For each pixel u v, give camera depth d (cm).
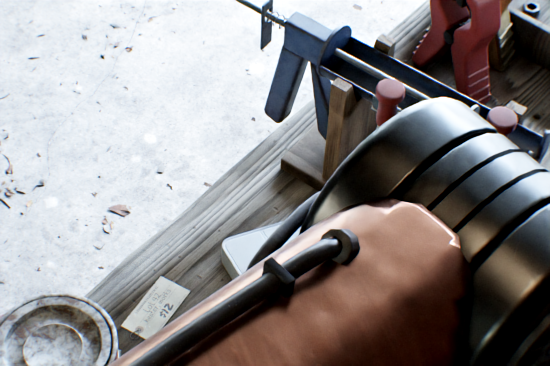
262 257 45.3
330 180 44.9
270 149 137.5
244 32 251.4
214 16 254.0
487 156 44.4
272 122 236.3
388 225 42.2
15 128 233.0
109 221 220.1
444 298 41.1
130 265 127.0
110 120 235.2
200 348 38.3
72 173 226.7
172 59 245.9
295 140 138.4
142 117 235.9
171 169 228.1
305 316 39.4
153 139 232.5
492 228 42.4
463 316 41.5
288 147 137.7
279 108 135.5
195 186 225.8
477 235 42.4
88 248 216.3
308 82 243.2
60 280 211.9
